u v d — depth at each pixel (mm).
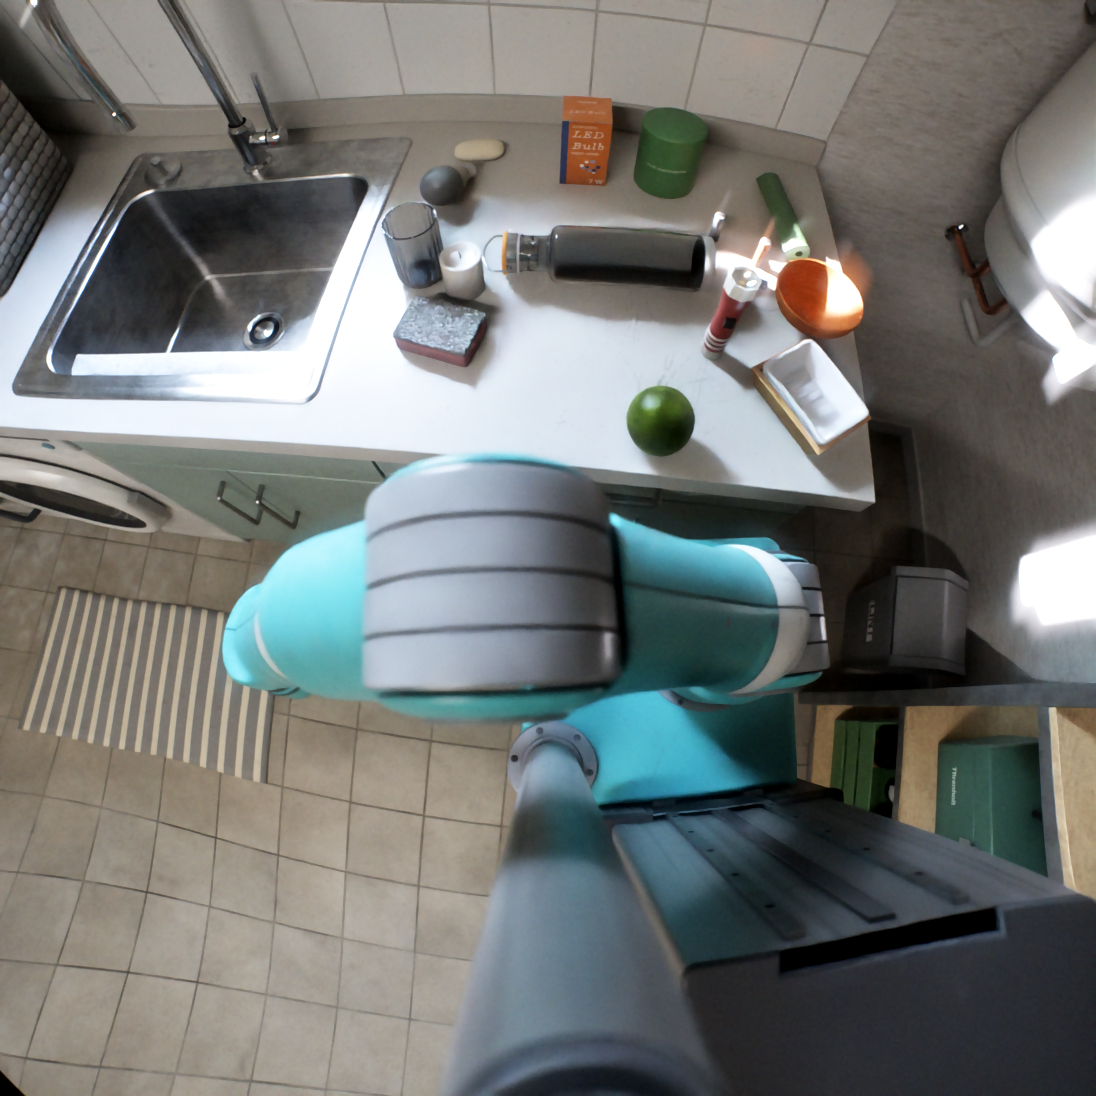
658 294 675
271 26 609
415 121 768
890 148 721
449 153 745
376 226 696
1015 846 712
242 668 344
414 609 158
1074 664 888
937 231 862
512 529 163
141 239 756
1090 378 559
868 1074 190
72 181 728
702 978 201
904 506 1595
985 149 685
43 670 1327
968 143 682
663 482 624
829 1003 198
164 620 1398
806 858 323
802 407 612
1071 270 484
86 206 713
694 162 667
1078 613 894
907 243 912
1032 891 223
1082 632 879
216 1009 1118
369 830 1286
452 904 1242
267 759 1315
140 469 870
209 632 1398
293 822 1276
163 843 1226
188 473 872
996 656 1122
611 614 182
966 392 1319
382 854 1270
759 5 553
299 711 1363
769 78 646
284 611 204
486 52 651
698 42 610
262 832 1261
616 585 209
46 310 651
